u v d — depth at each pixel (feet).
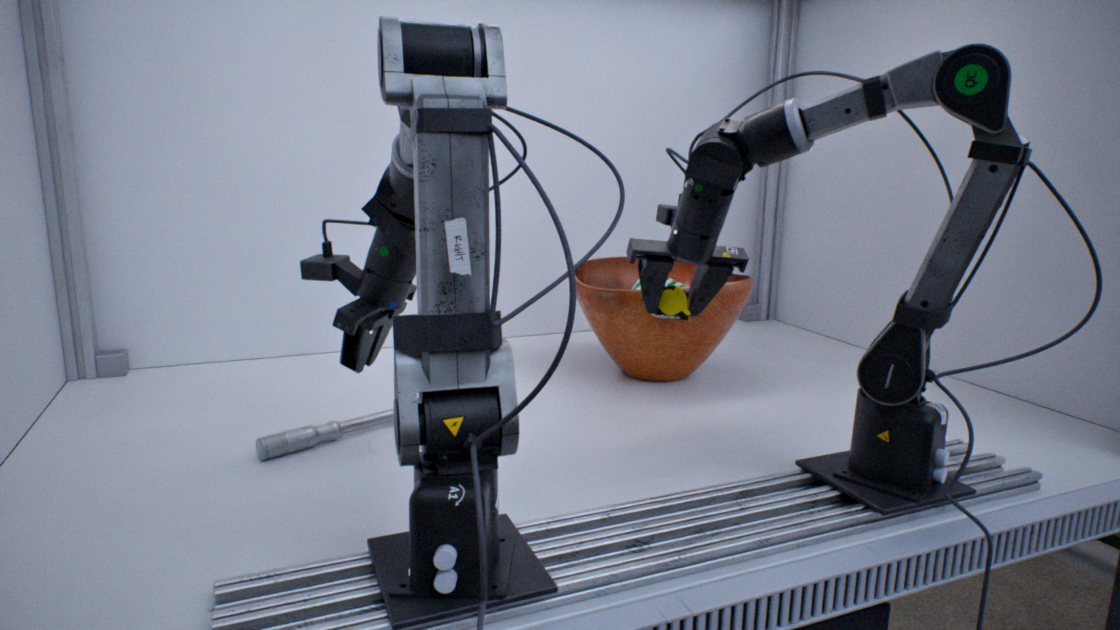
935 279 2.321
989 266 3.821
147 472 2.684
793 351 4.554
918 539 2.334
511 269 4.673
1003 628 5.993
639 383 3.851
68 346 3.672
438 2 4.176
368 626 1.734
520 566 1.964
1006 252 3.730
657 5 4.714
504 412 1.841
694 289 3.053
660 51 4.787
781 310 5.374
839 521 2.294
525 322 4.785
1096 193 3.313
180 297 3.947
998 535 2.426
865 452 2.507
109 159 3.695
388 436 3.067
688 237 2.803
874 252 4.528
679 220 2.807
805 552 2.225
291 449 2.845
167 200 3.832
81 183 3.668
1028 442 3.140
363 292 2.696
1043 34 3.486
